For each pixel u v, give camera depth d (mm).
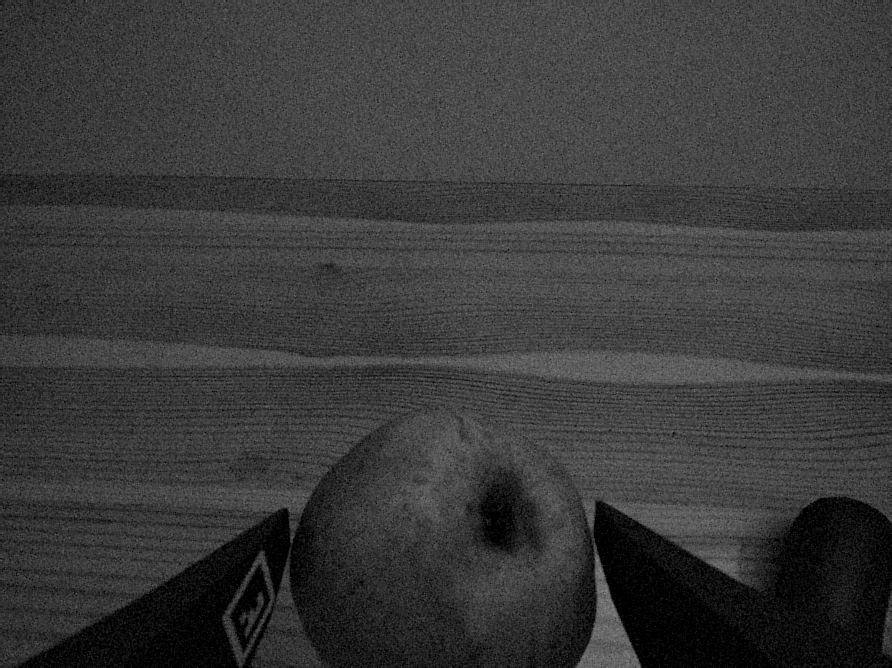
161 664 71
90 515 312
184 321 404
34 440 343
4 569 294
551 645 95
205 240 461
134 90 442
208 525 307
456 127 456
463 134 462
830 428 340
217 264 442
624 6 369
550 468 114
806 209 474
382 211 481
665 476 322
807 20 371
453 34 391
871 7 362
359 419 349
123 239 463
